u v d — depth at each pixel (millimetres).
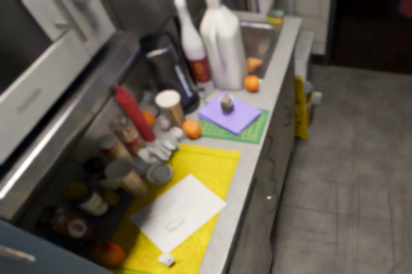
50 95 409
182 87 923
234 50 923
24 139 402
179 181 859
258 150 927
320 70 2624
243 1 1859
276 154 1418
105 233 778
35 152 392
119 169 771
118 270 725
